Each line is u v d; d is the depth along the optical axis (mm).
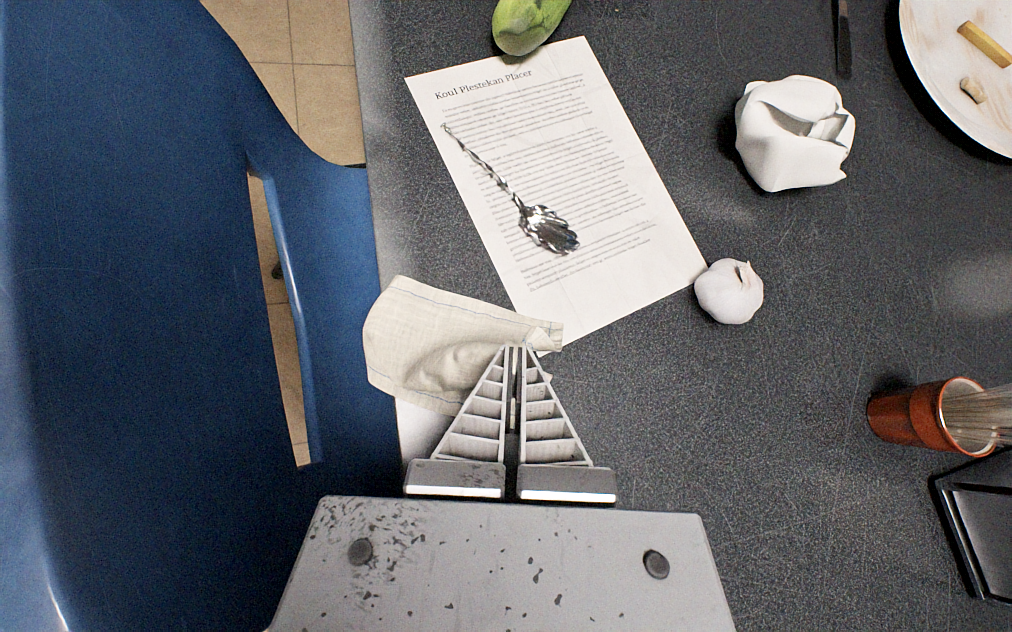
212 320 337
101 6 276
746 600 327
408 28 366
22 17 231
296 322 504
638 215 379
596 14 417
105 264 254
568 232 344
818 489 361
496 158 359
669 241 380
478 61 375
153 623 199
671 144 404
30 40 234
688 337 364
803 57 471
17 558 175
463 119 359
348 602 107
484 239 341
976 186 491
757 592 330
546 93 384
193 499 254
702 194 400
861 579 353
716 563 328
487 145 359
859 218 439
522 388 179
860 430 384
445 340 307
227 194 392
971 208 481
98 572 189
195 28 352
